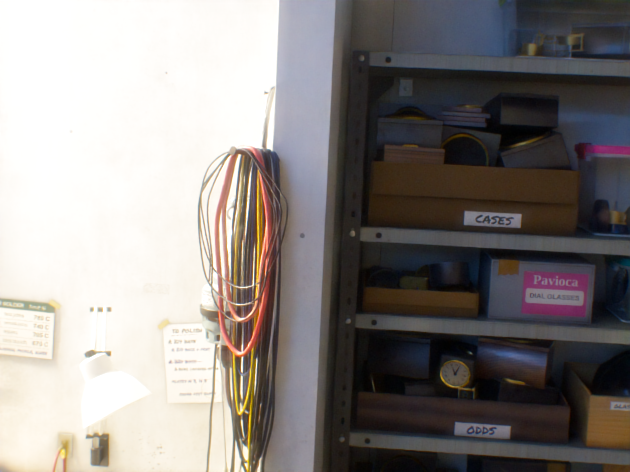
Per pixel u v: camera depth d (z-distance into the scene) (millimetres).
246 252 1670
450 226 1976
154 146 2333
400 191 1965
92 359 1932
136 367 2403
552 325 1963
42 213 2375
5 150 2363
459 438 2014
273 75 2291
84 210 2366
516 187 1948
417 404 2028
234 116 2310
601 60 1893
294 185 1655
